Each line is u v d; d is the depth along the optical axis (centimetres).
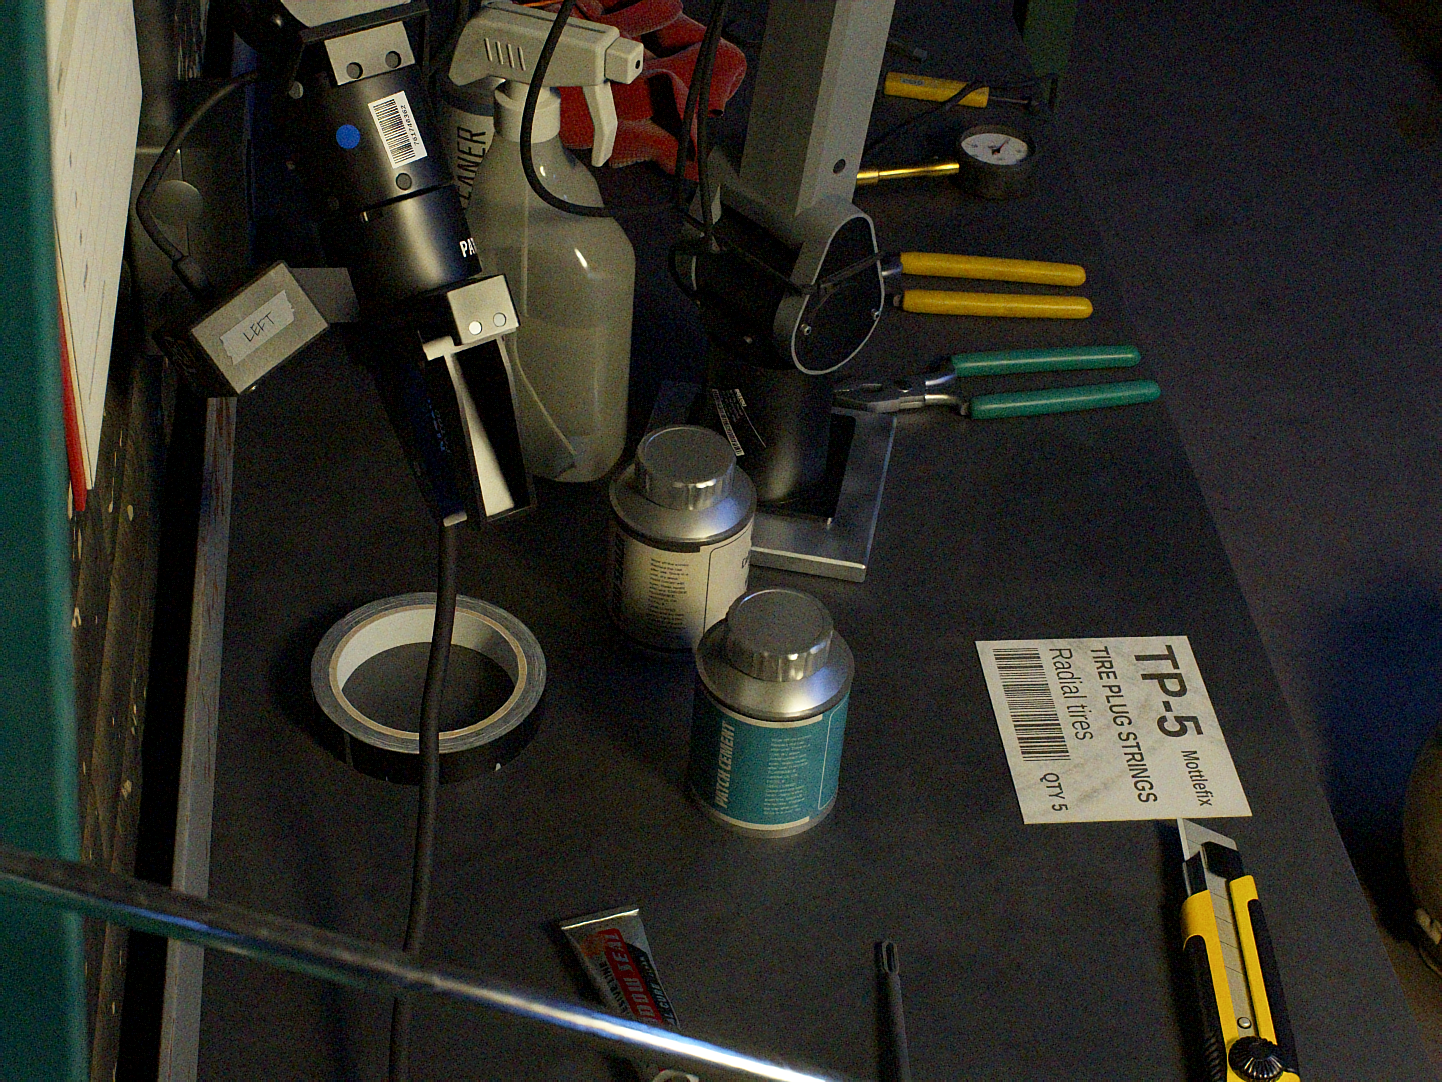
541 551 130.4
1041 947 112.2
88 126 72.1
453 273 97.5
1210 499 282.9
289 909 110.9
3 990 35.6
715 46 118.9
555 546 130.8
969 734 122.2
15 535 30.4
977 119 166.7
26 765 32.9
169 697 118.8
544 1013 33.7
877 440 137.4
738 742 112.6
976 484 137.1
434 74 166.4
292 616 125.4
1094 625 128.9
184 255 104.9
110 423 97.2
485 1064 105.2
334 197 96.5
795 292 121.4
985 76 171.1
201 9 150.9
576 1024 33.9
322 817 115.2
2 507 30.1
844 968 110.5
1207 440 291.3
